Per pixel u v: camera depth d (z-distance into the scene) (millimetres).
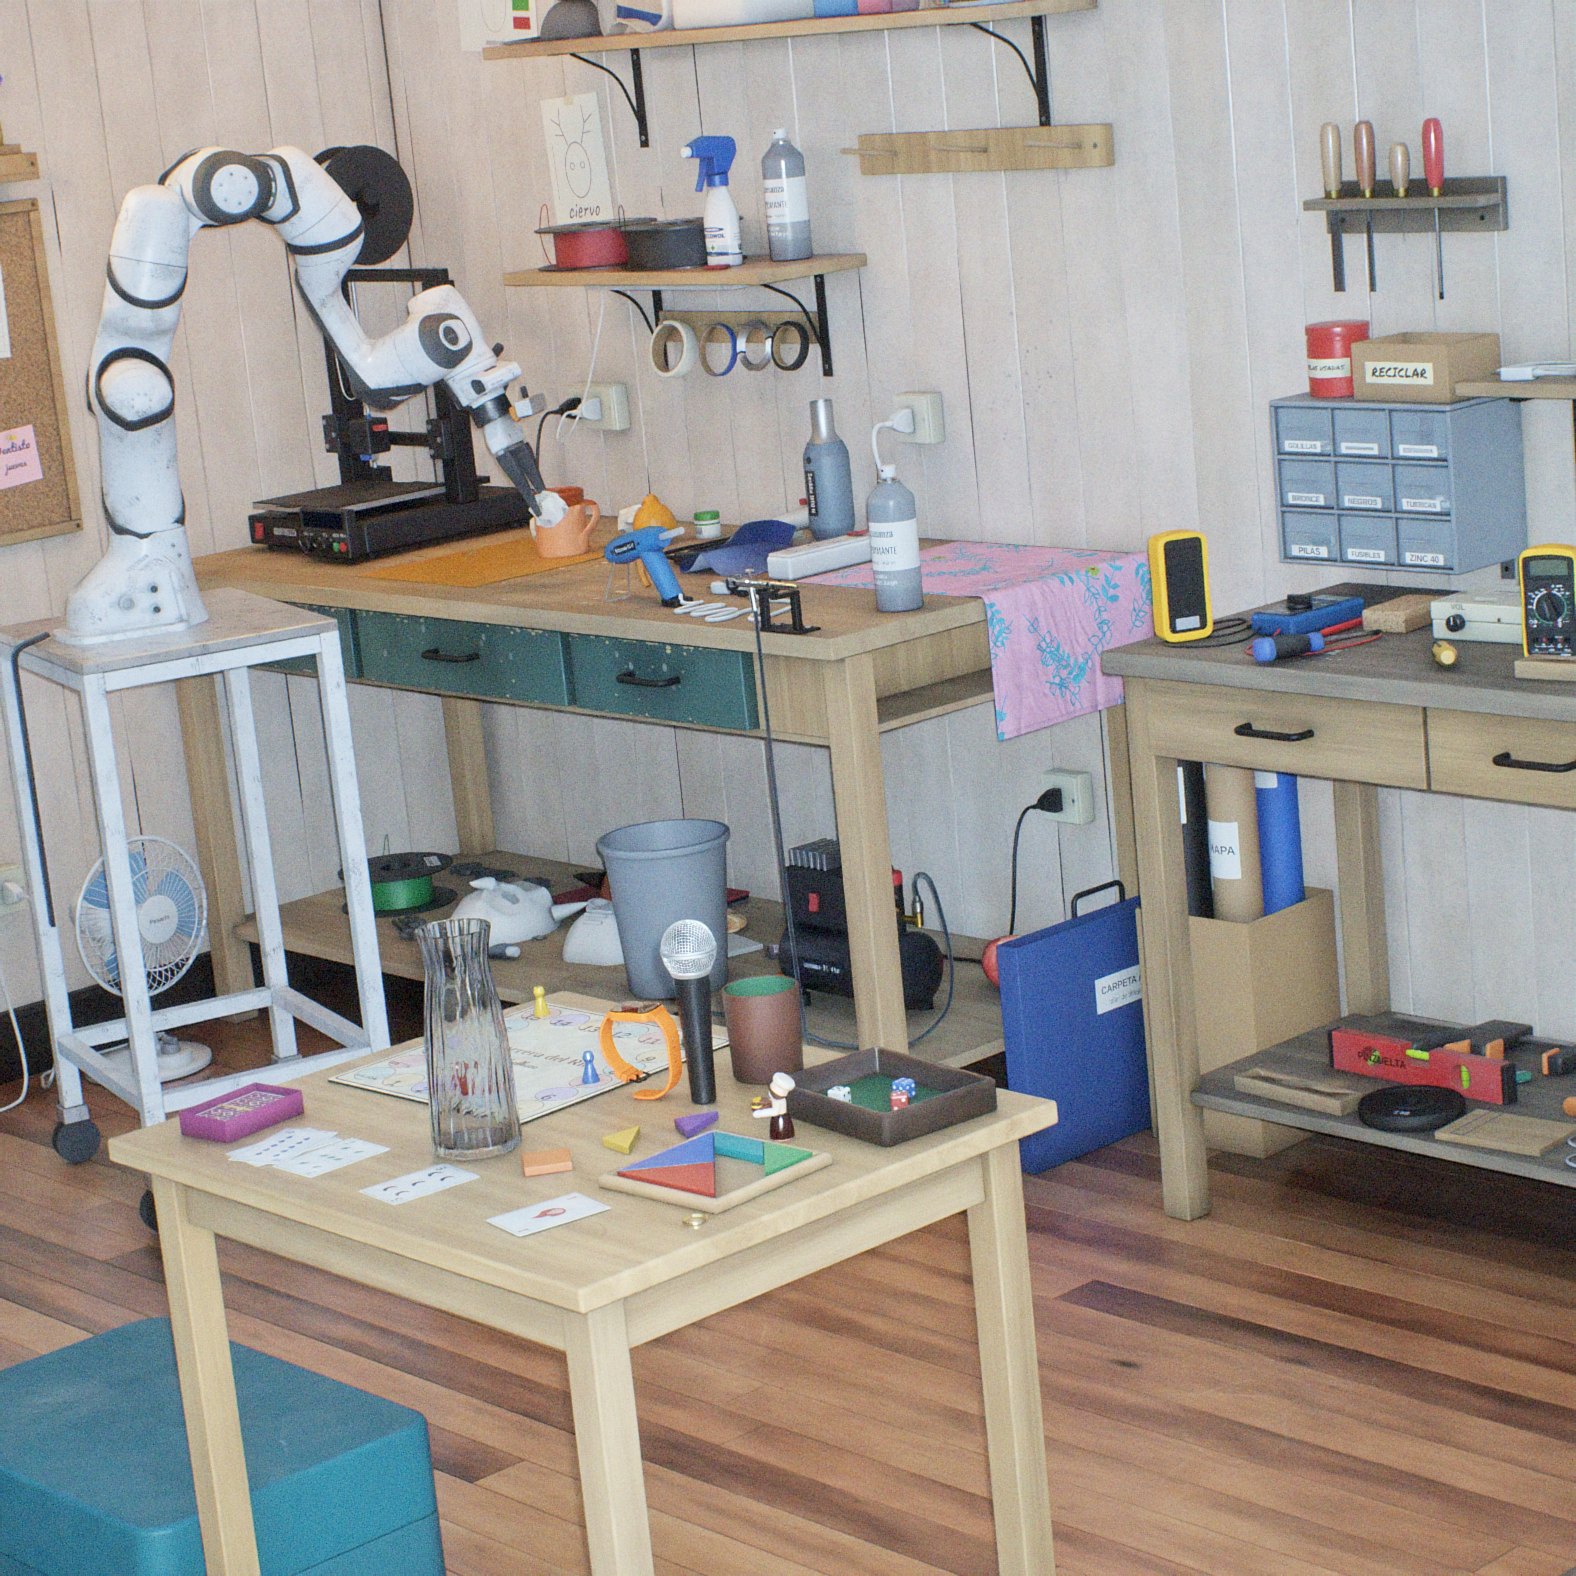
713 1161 3108
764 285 5596
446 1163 3213
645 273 5627
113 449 5165
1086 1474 4087
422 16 6274
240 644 5117
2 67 5873
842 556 5412
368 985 5287
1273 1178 4987
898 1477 4128
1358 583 4999
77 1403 3930
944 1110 3169
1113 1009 5170
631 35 5547
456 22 6208
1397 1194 4878
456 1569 4000
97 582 5205
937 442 5536
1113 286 5226
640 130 5909
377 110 6373
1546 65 4599
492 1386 4516
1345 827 5032
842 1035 5255
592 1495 2963
